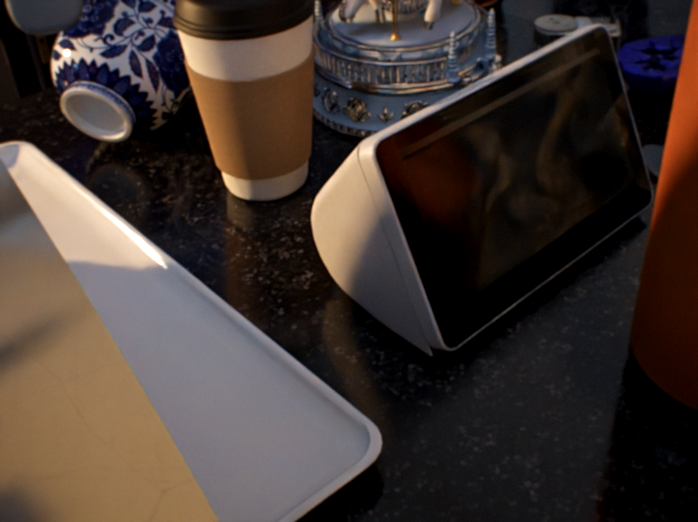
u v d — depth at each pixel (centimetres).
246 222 42.8
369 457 28.9
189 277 37.4
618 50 54.4
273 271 39.5
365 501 29.0
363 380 33.6
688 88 25.0
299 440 30.6
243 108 39.8
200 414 31.9
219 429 31.2
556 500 28.6
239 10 37.0
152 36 46.1
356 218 33.8
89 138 50.8
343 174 33.2
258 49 37.9
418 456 30.4
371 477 29.8
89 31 45.5
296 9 38.3
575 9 61.6
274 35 37.8
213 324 35.6
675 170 26.4
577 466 29.6
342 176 33.3
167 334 35.5
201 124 51.3
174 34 46.9
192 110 52.8
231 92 39.2
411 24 48.5
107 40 45.2
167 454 9.8
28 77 105.0
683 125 25.5
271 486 29.0
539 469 29.6
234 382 33.1
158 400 32.6
